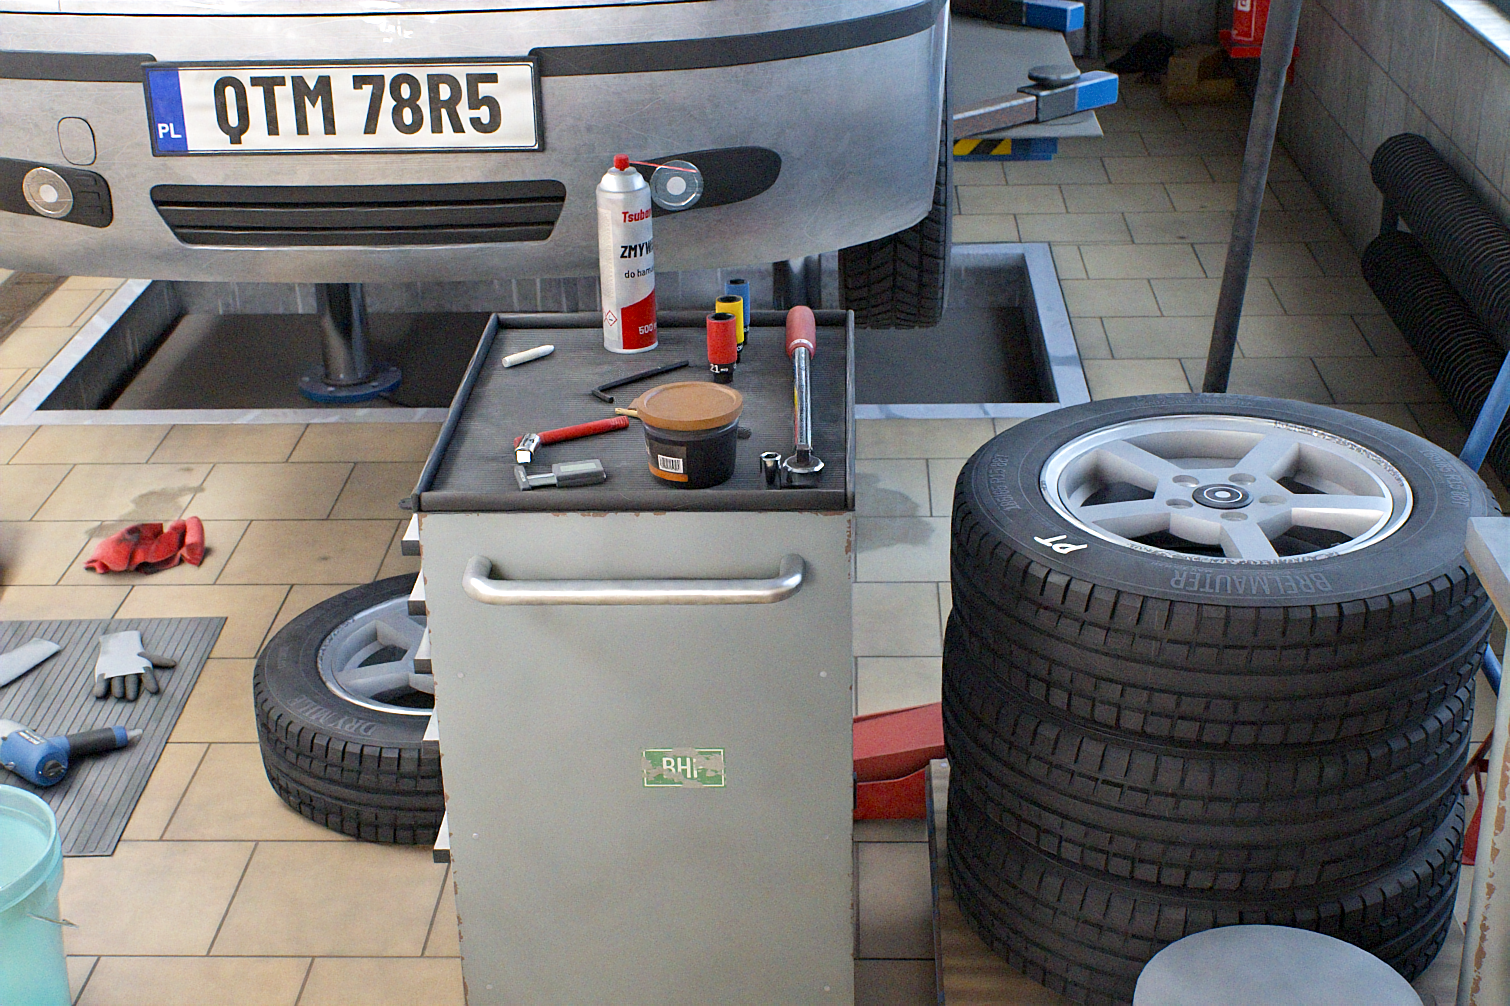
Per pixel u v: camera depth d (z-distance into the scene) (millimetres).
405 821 3133
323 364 5276
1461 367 4119
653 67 2910
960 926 2643
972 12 5382
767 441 2327
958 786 2611
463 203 2996
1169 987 2154
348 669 3403
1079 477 2563
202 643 3771
